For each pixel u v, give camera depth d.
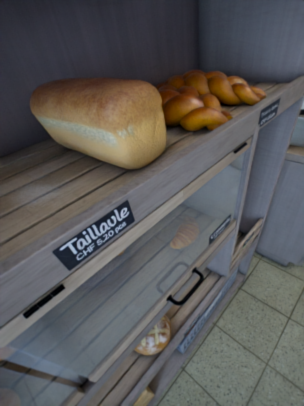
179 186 0.333
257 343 1.165
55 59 0.441
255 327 1.225
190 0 0.615
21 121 0.443
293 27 0.537
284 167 1.048
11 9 0.365
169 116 0.419
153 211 0.315
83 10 0.440
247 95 0.483
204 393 1.035
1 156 0.444
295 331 1.187
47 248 0.206
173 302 0.499
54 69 0.447
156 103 0.291
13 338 0.224
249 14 0.578
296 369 1.063
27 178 0.357
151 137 0.309
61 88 0.312
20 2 0.369
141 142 0.298
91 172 0.347
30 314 0.217
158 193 0.300
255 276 1.459
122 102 0.256
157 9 0.555
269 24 0.564
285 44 0.567
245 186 0.573
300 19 0.521
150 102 0.282
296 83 0.527
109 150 0.298
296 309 1.272
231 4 0.591
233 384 1.048
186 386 1.062
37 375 0.443
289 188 1.097
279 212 1.226
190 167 0.333
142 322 0.461
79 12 0.436
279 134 0.713
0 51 0.377
